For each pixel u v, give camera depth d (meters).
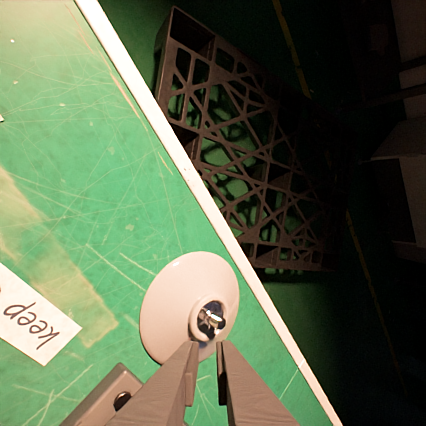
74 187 0.143
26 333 0.136
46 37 0.131
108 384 0.153
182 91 0.908
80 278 0.149
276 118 1.179
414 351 2.915
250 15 1.233
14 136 0.127
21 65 0.126
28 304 0.135
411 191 1.725
